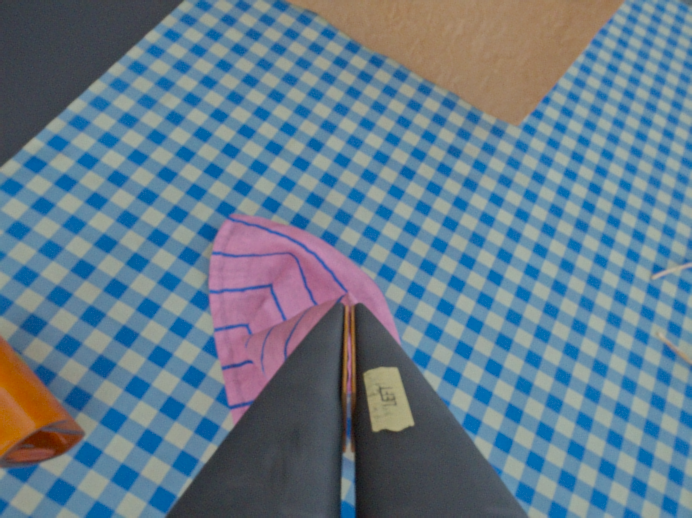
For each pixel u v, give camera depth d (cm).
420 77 50.9
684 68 60.2
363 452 9.8
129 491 32.2
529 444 38.8
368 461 9.4
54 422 25.8
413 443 9.6
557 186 49.2
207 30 47.7
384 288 41.3
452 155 48.0
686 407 42.8
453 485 8.5
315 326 15.0
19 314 34.9
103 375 34.5
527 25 40.4
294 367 12.5
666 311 46.2
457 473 8.8
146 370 35.2
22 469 31.5
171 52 45.9
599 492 38.5
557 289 44.7
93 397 33.9
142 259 38.1
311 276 38.9
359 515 8.5
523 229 46.4
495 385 40.0
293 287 38.9
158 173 41.1
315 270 37.9
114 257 37.7
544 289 44.4
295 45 49.2
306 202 42.8
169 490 32.7
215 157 42.7
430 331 40.7
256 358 31.7
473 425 38.5
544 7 38.4
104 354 35.0
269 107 45.8
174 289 37.7
